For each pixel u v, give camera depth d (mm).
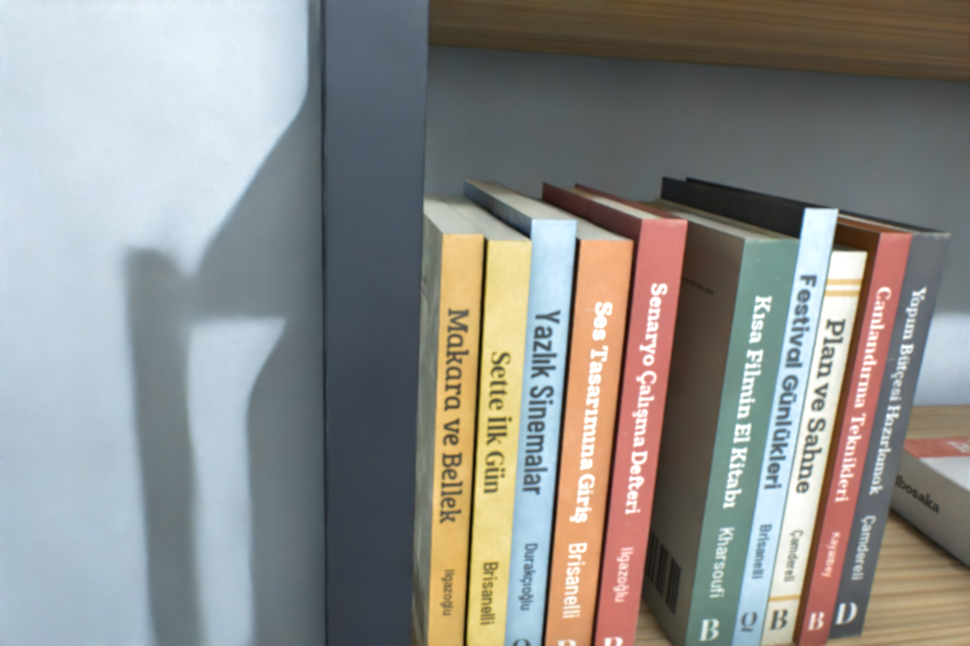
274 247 620
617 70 636
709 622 398
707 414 373
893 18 316
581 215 392
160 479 656
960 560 504
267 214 611
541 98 630
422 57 220
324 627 731
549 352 333
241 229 611
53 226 582
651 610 438
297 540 699
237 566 694
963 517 501
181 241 604
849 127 694
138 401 633
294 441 671
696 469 385
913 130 708
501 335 319
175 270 609
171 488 660
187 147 585
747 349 355
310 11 576
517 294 315
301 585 713
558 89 630
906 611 449
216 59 572
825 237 349
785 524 393
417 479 393
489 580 352
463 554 349
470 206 407
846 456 383
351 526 258
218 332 630
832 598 408
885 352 369
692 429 388
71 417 625
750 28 375
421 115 225
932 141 716
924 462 536
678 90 652
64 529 651
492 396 326
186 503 667
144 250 600
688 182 451
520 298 316
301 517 693
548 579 369
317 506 693
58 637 678
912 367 380
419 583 388
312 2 574
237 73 578
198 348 631
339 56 215
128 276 603
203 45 567
